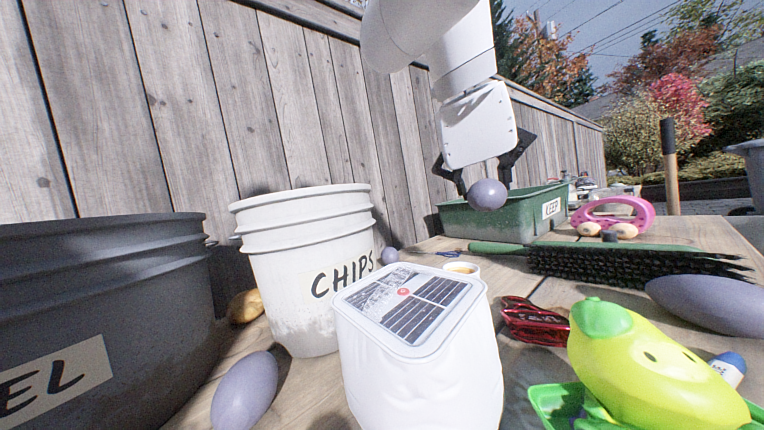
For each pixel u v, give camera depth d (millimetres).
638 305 234
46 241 141
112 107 375
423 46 180
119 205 374
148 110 402
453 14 143
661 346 92
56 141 339
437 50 213
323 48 627
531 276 345
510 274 366
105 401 160
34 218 323
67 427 145
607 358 98
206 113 454
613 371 95
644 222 407
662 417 85
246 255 484
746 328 162
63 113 343
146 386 181
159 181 406
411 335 117
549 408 115
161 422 189
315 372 222
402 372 103
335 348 244
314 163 591
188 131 435
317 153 598
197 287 244
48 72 337
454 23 155
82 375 151
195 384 223
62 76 345
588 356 105
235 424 152
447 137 268
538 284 326
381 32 178
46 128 334
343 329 150
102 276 162
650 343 94
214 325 274
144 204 392
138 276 179
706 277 186
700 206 2739
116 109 378
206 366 242
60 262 144
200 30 455
